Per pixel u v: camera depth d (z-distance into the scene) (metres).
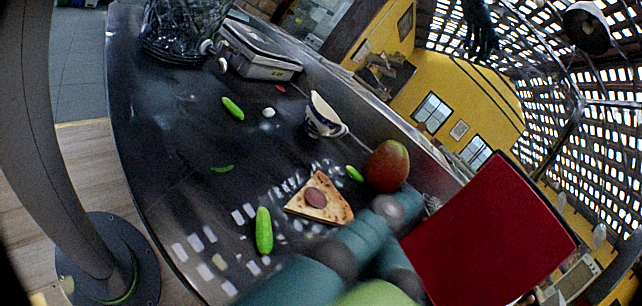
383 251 0.072
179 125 0.249
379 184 0.418
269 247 0.182
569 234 0.107
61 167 0.114
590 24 0.347
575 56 1.607
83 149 0.515
